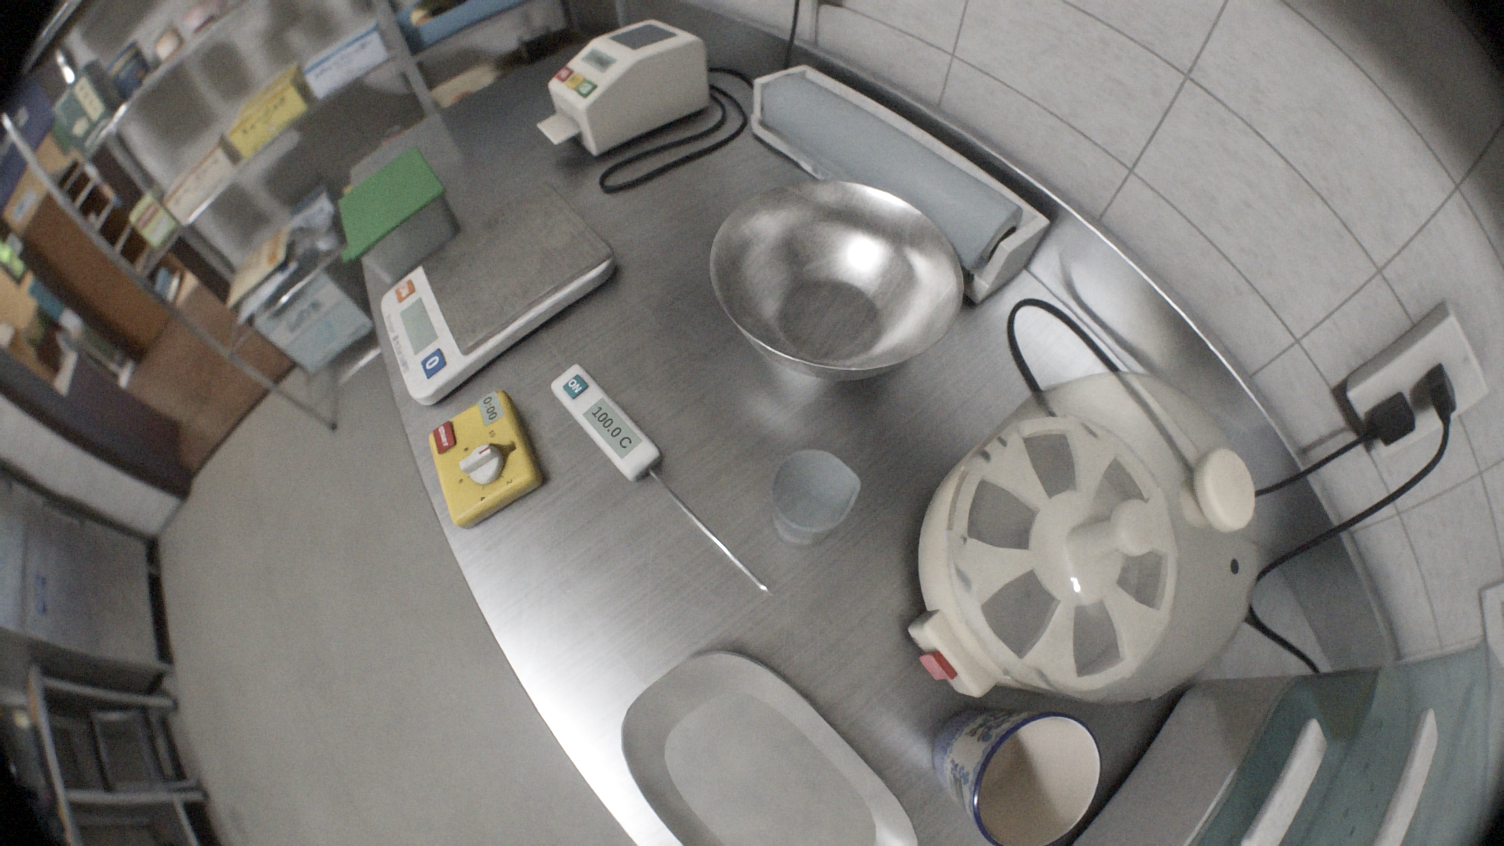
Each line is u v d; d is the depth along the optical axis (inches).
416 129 22.65
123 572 28.28
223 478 46.71
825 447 13.91
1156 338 13.47
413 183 15.73
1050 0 9.47
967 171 15.52
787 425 14.18
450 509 12.16
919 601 12.13
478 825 32.99
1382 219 4.62
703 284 16.33
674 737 10.41
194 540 42.07
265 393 52.80
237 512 44.70
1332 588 9.41
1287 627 10.79
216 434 49.81
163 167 19.57
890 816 9.32
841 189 14.39
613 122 18.34
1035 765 8.99
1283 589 11.43
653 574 12.42
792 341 15.18
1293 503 10.53
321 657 38.39
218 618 37.91
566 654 11.47
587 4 30.94
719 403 14.46
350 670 38.28
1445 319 3.34
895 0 13.70
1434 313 3.83
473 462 11.96
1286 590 11.39
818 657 11.57
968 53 13.27
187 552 41.07
